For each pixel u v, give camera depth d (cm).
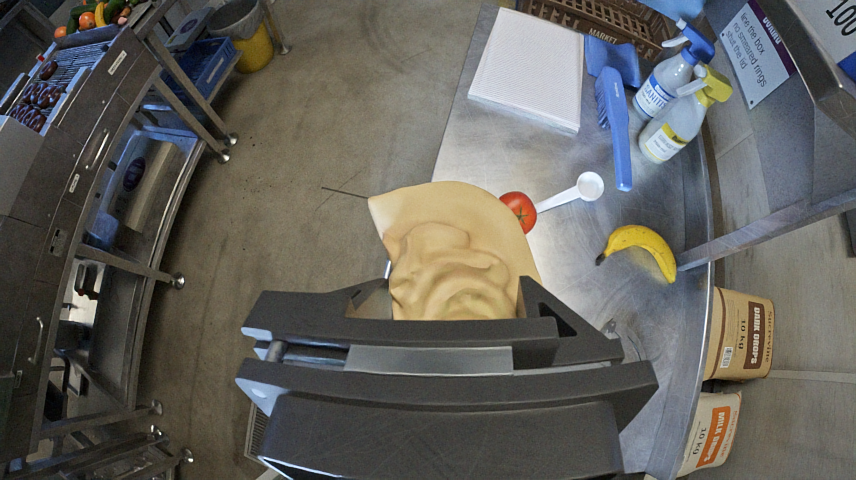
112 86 62.4
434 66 162.1
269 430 6.1
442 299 13.2
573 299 46.2
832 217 59.9
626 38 86.6
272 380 6.9
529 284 12.7
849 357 44.7
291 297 9.3
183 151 120.4
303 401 6.8
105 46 54.6
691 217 48.3
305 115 151.9
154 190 112.4
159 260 109.5
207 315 123.3
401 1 179.7
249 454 106.6
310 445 5.9
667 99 47.8
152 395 108.9
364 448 5.8
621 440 39.7
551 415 6.1
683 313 44.9
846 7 7.6
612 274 47.4
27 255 43.9
